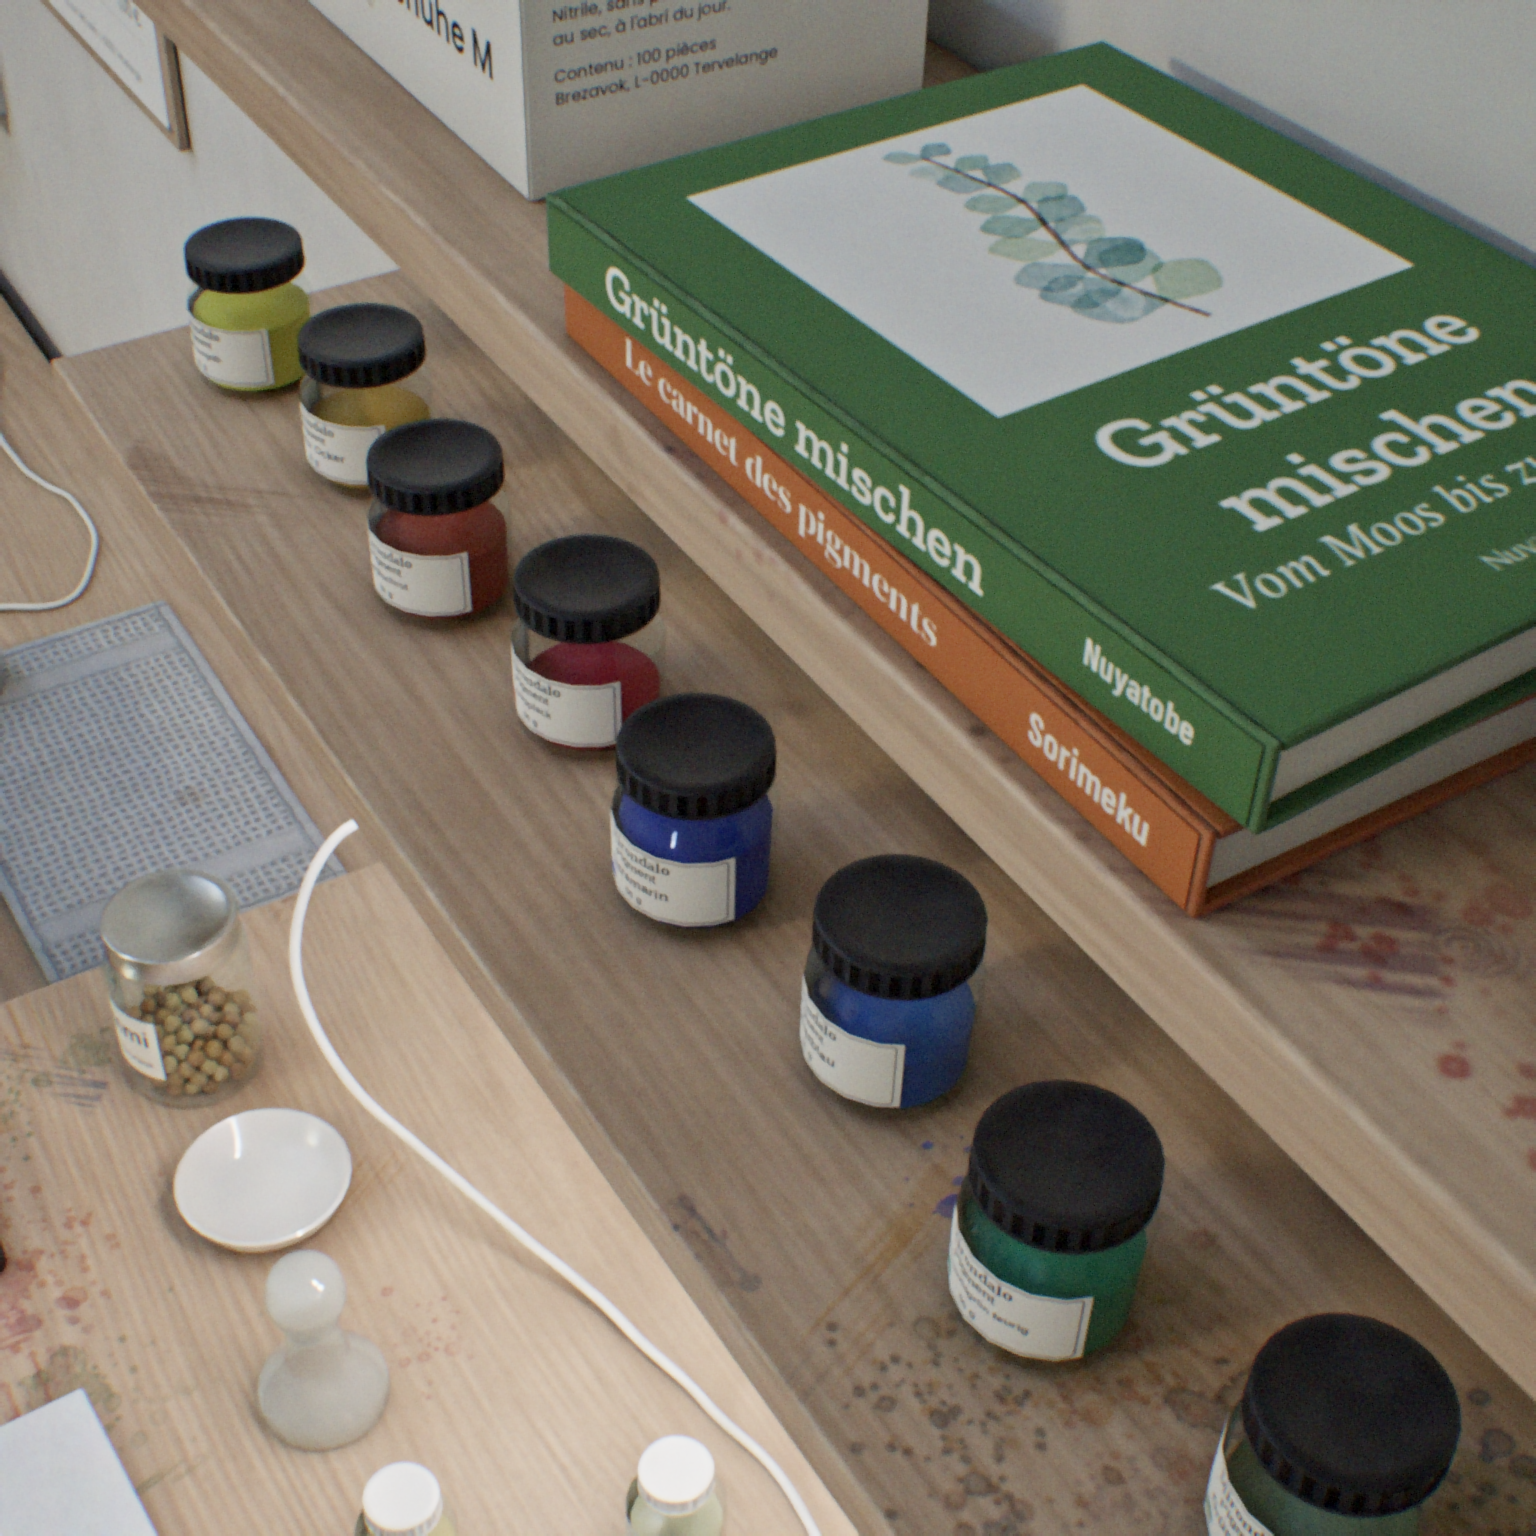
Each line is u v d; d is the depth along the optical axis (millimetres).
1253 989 337
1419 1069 325
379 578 808
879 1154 631
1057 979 685
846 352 407
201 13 613
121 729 1395
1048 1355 569
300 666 793
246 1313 1023
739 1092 647
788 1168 626
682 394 441
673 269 430
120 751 1379
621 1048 659
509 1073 1138
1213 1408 569
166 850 1311
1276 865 355
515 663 748
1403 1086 323
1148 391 399
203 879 1093
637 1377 1002
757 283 426
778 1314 589
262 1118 1089
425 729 768
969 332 414
